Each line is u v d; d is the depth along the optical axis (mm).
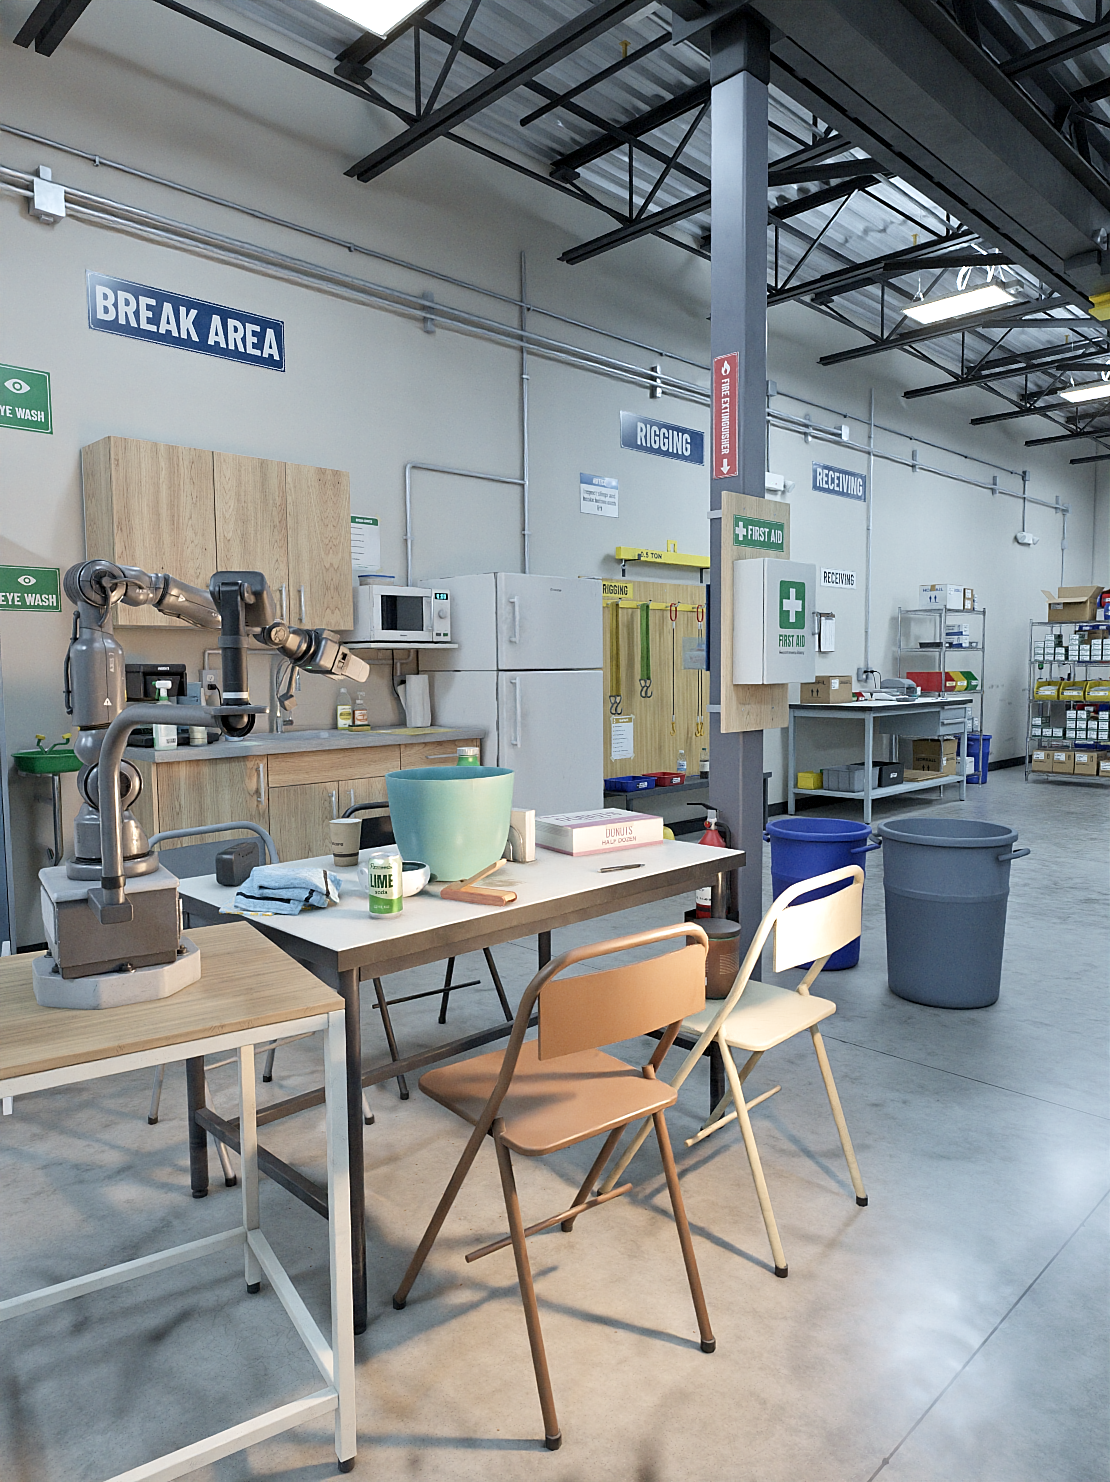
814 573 3295
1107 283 5118
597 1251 2050
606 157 5788
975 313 8447
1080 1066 2961
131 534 3898
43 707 3999
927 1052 3077
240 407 4528
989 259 5429
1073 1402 1622
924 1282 1938
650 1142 2514
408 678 5020
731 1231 2118
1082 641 9401
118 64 4080
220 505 4151
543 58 3874
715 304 3268
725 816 3366
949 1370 1697
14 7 3802
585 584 5119
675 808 6952
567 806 5106
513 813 2425
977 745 9685
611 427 6292
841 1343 1767
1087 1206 2203
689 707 6988
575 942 4325
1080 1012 3414
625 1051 3105
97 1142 2539
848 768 7962
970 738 9681
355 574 5006
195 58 4303
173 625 4035
